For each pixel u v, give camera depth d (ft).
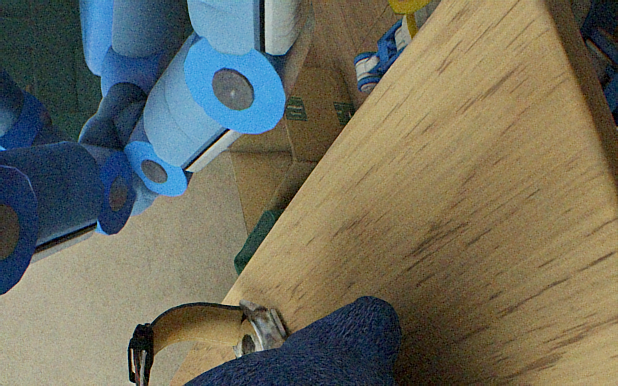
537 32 0.286
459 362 0.438
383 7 3.329
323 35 4.163
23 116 0.320
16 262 0.203
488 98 0.342
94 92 4.459
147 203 0.325
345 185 0.559
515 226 0.349
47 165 0.216
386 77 0.451
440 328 0.455
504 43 0.313
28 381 3.745
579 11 1.335
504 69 0.320
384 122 0.470
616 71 1.349
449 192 0.409
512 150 0.334
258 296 0.871
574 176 0.288
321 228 0.629
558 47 0.278
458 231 0.409
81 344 4.021
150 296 4.400
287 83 0.193
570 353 0.321
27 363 3.763
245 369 0.401
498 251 0.371
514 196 0.343
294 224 0.697
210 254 4.767
